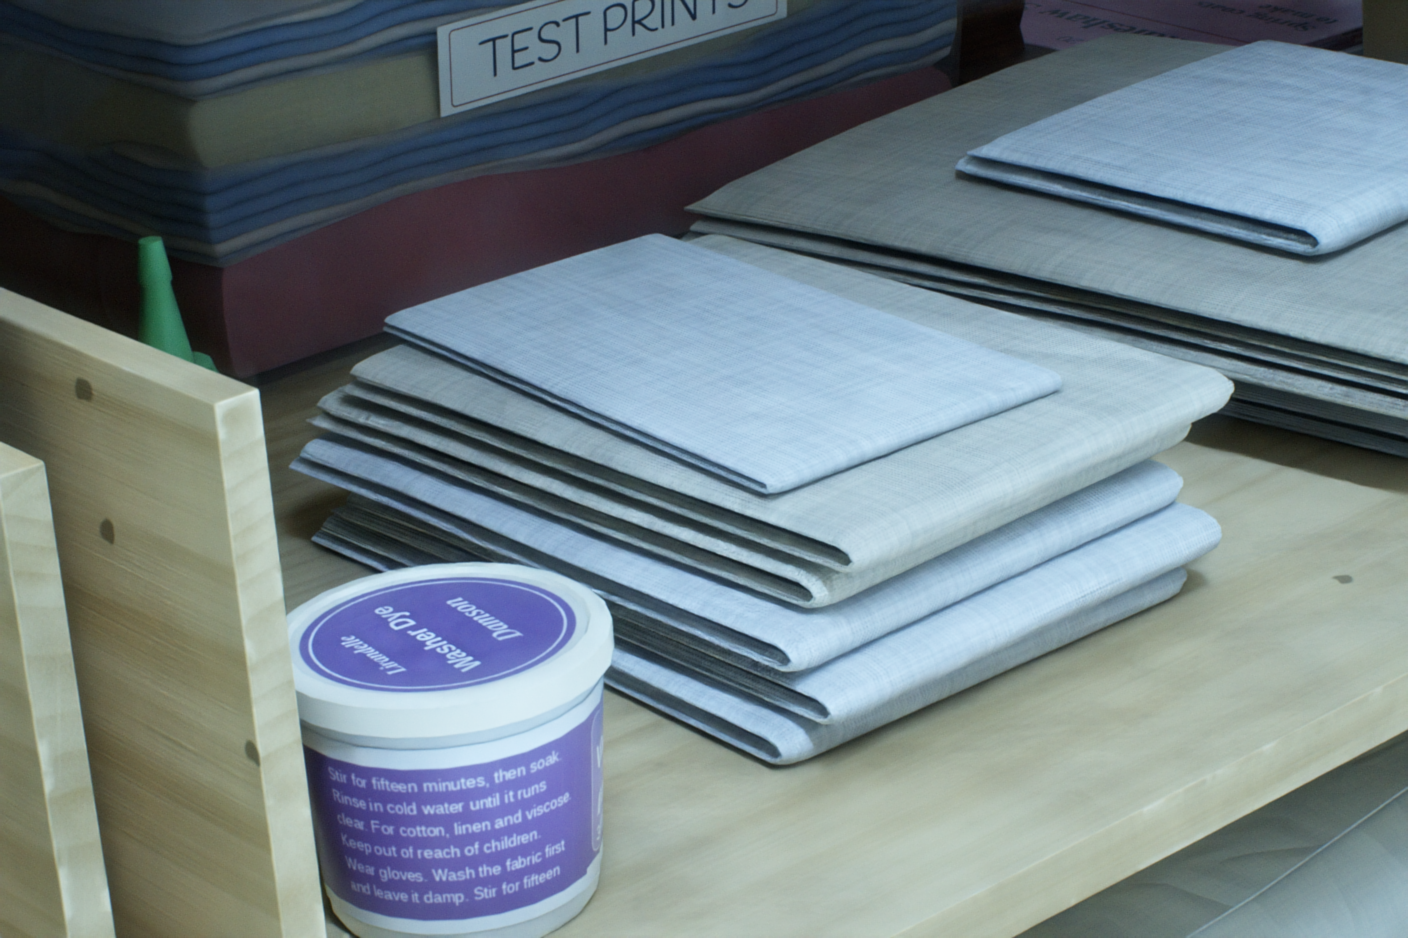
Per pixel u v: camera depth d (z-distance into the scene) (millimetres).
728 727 1000
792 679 978
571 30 1328
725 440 1005
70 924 790
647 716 1021
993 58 1547
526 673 874
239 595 800
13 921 811
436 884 888
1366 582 1072
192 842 852
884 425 1006
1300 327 1122
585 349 1083
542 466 1058
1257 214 1174
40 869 791
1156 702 1006
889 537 962
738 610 986
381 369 1106
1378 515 1118
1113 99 1296
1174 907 1163
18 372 850
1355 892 1189
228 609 805
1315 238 1184
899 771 978
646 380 1054
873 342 1071
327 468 1127
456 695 865
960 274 1216
